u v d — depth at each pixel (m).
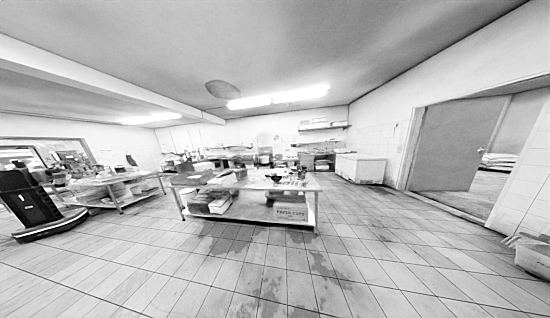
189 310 0.697
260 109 3.230
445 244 0.999
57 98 1.879
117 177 2.024
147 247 1.173
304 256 0.976
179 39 1.005
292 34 1.029
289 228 1.302
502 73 1.009
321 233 1.204
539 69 0.865
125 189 2.644
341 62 1.454
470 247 0.960
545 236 0.818
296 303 0.697
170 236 1.301
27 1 0.698
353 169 2.342
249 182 1.254
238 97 2.315
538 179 0.895
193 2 0.756
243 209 1.508
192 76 1.537
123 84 1.527
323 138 3.691
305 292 0.745
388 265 0.867
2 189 1.250
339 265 0.889
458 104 1.563
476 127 1.599
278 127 3.880
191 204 1.495
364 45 1.207
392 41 1.179
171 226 1.469
